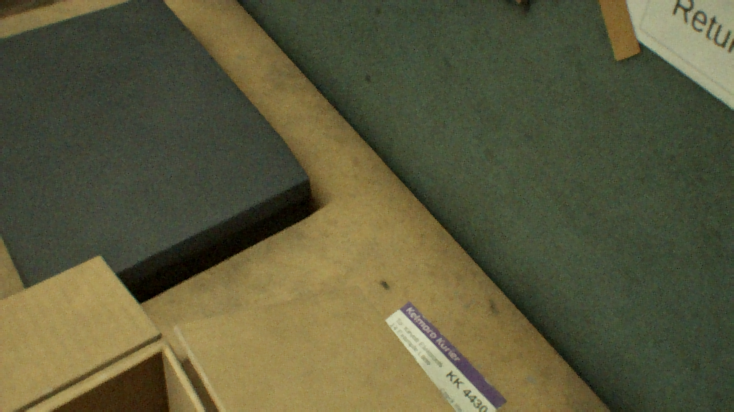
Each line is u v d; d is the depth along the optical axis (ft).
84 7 2.570
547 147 1.671
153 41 2.259
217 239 1.841
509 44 1.669
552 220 1.730
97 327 1.171
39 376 1.087
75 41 2.216
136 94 2.089
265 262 1.922
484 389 1.744
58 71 2.116
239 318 1.202
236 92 2.143
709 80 1.295
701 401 1.534
